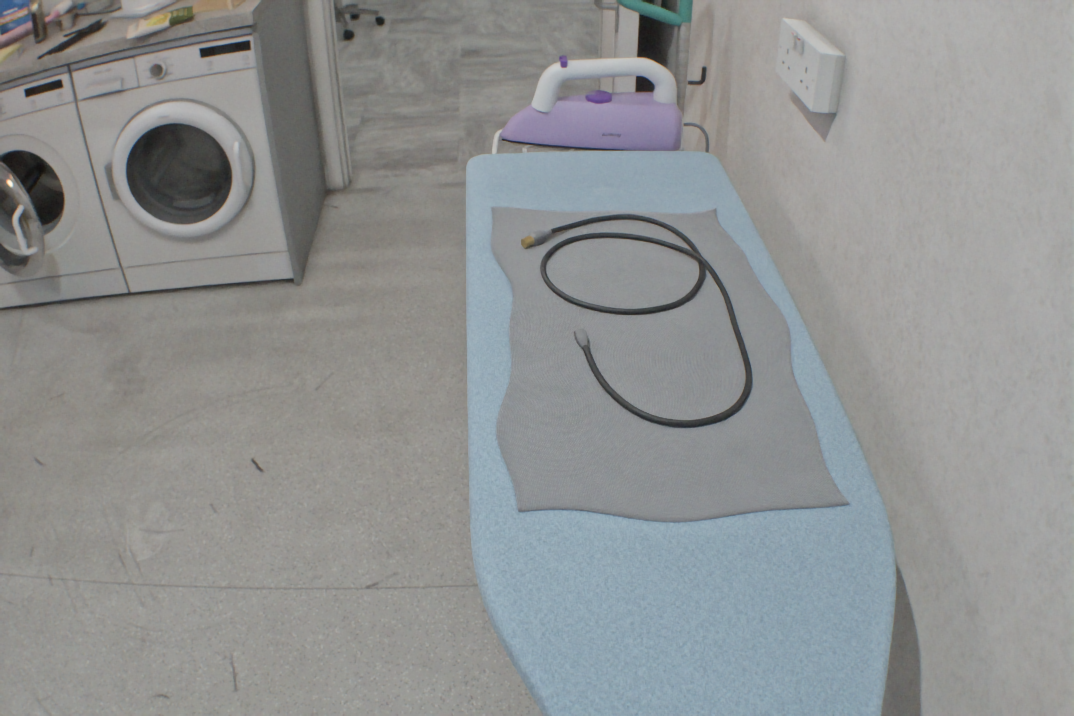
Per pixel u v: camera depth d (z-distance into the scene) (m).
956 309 0.722
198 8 1.864
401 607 1.616
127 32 1.793
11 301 2.370
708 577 0.645
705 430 0.766
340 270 2.487
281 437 1.966
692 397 0.799
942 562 0.756
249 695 1.445
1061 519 0.546
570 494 0.710
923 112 0.737
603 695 0.568
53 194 2.512
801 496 0.703
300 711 1.427
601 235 1.005
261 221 2.284
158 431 1.976
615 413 0.784
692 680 0.575
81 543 1.695
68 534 1.712
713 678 0.576
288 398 2.068
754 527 0.682
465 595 1.640
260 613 1.591
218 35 1.868
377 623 1.586
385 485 1.857
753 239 1.014
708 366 0.833
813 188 1.074
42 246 2.013
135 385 2.104
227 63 1.927
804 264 1.138
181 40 1.860
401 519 1.785
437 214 2.722
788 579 0.640
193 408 2.039
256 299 2.386
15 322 2.342
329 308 2.346
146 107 1.985
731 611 0.620
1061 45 0.476
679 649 0.596
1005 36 0.555
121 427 1.984
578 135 1.208
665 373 0.825
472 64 3.802
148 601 1.592
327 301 2.371
